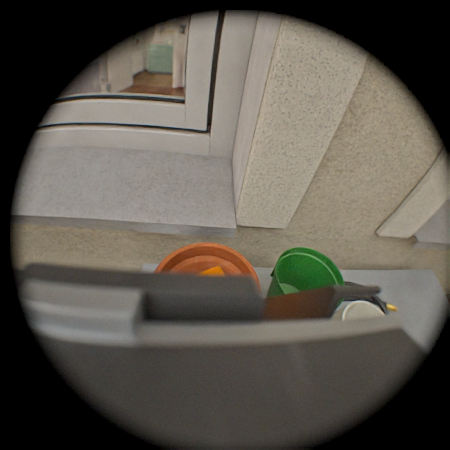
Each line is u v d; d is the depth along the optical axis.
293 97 0.239
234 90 0.402
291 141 0.286
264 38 0.247
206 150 0.506
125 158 0.457
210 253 0.332
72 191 0.370
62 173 0.395
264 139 0.282
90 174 0.406
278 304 0.089
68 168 0.407
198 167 0.480
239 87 0.398
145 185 0.413
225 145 0.499
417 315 0.453
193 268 0.339
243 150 0.363
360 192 0.391
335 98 0.240
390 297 0.479
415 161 0.335
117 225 0.359
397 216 0.430
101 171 0.417
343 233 0.493
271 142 0.286
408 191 0.394
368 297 0.454
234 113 0.440
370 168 0.347
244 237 0.480
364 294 0.057
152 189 0.409
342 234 0.496
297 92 0.235
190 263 0.328
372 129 0.290
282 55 0.202
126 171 0.430
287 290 0.444
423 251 0.601
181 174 0.454
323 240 0.510
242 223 0.415
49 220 0.333
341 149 0.317
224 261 0.338
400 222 0.446
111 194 0.382
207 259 0.337
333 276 0.365
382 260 0.619
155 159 0.472
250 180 0.335
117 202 0.373
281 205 0.383
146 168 0.446
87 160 0.432
